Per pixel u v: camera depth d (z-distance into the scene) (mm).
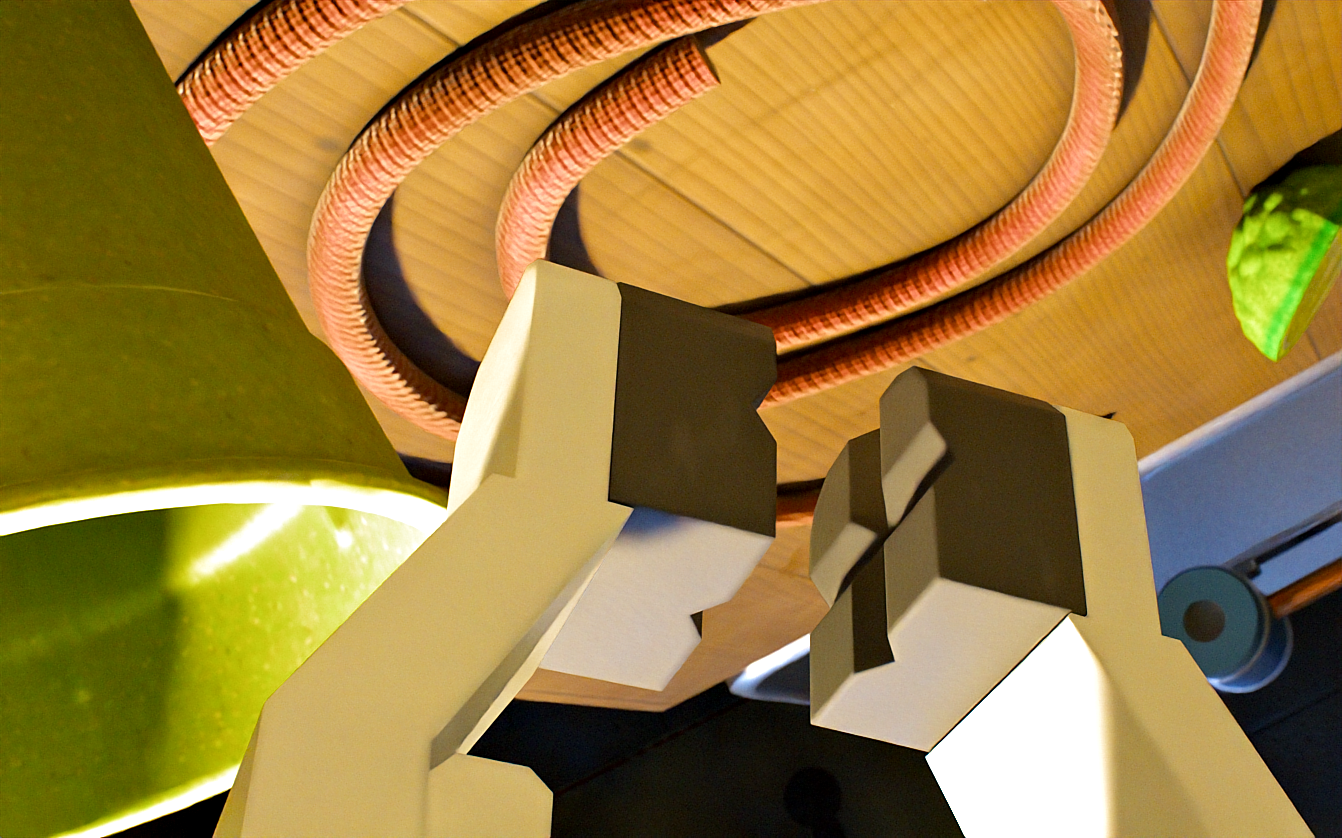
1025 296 528
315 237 354
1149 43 434
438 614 91
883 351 527
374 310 405
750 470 105
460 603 92
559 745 2684
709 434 105
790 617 799
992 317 530
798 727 2521
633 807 2597
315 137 336
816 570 124
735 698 2589
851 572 121
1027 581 107
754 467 105
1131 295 595
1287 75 483
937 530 107
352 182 339
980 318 530
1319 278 537
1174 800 102
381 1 289
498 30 329
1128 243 551
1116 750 105
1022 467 112
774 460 106
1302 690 2285
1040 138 459
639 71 353
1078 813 109
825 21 369
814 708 118
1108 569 110
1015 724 112
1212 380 728
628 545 103
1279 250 525
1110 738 105
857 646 114
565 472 100
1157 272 585
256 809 81
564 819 2635
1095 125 438
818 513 126
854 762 2482
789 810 2506
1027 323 579
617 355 106
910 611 108
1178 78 458
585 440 102
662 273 445
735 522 102
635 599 108
